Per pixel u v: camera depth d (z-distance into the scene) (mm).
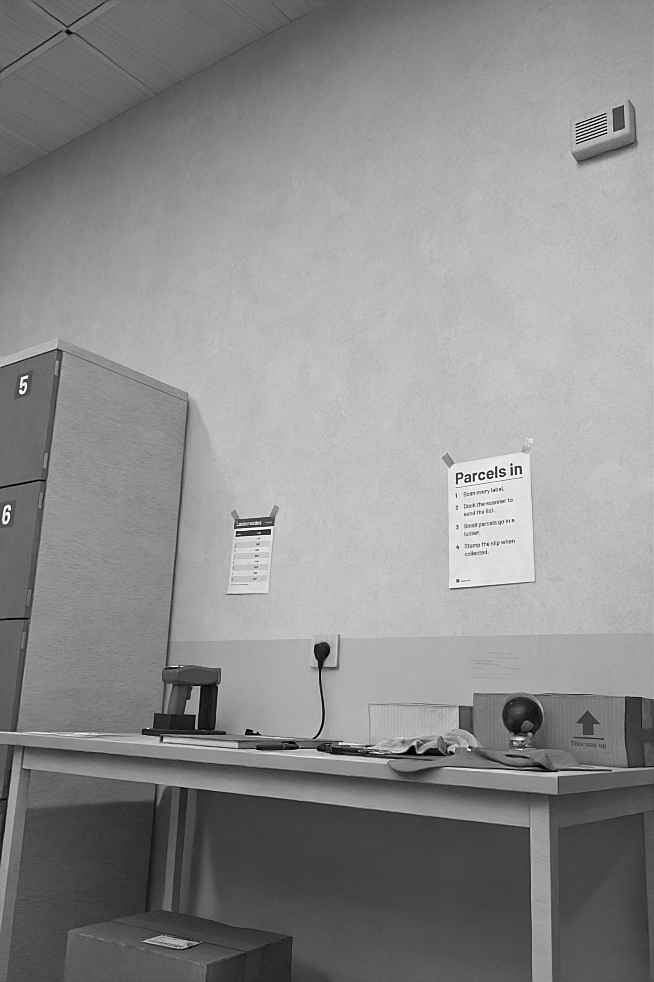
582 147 2051
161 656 2510
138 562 2482
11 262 3571
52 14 2857
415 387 2237
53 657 2224
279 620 2335
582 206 2064
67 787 2214
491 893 1838
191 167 2994
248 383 2601
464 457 2106
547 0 2255
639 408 1876
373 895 1997
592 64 2133
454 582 2044
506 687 1917
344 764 1413
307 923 2083
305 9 2793
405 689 2064
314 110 2689
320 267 2529
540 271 2093
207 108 3013
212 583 2510
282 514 2410
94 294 3172
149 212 3082
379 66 2564
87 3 2806
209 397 2688
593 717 1557
